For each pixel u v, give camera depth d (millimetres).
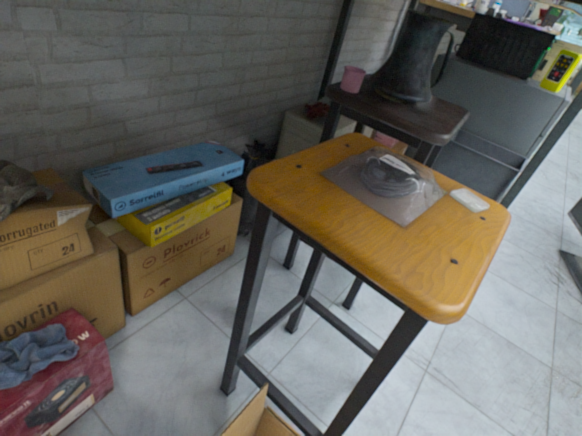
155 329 847
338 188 455
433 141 683
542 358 1044
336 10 1337
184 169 831
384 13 1664
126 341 808
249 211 1061
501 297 1224
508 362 1004
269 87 1251
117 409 696
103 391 692
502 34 1326
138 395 724
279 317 774
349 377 859
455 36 2872
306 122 1100
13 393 519
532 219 1752
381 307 1064
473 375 943
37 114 699
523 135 1333
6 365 532
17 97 657
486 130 1400
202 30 905
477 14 1349
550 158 2610
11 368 516
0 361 540
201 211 842
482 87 1354
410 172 456
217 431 703
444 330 1046
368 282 398
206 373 790
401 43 746
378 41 1768
